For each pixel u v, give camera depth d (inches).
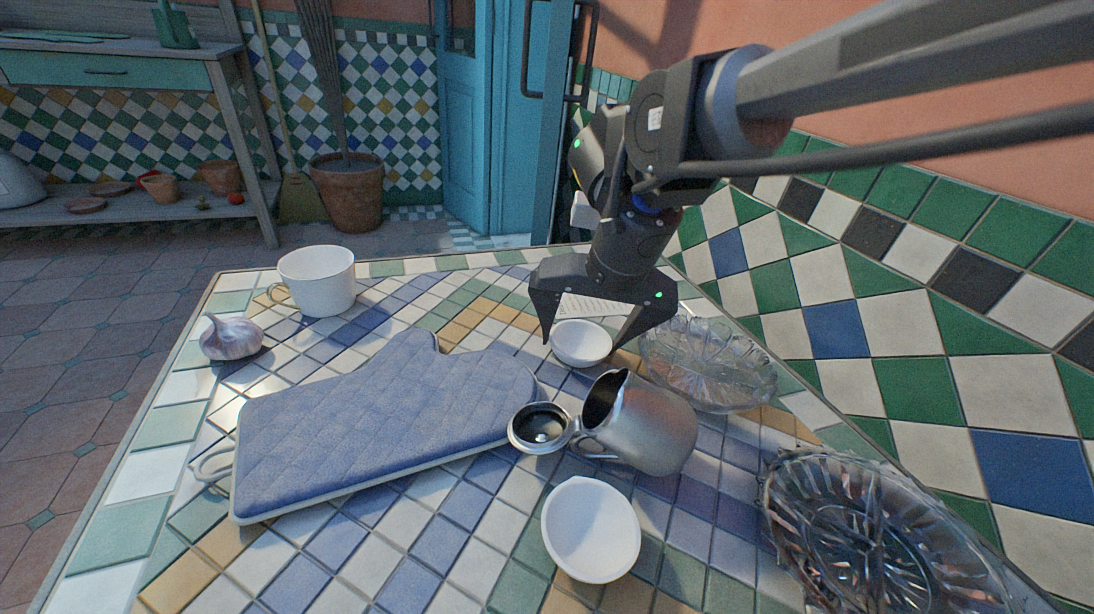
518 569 11.91
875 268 17.83
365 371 16.53
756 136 7.74
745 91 7.18
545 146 32.91
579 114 43.00
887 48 5.19
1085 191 12.32
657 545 12.81
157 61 59.86
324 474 12.84
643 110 9.31
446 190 98.49
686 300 24.62
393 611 10.84
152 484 13.02
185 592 10.77
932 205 15.68
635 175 10.65
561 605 11.30
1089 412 12.59
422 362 17.22
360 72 83.83
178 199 76.47
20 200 68.86
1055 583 13.72
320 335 19.30
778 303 22.66
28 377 50.68
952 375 15.77
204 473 13.41
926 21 4.80
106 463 42.75
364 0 77.67
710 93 7.59
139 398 49.62
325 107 85.42
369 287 22.94
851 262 18.75
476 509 13.22
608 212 10.89
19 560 35.19
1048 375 13.31
